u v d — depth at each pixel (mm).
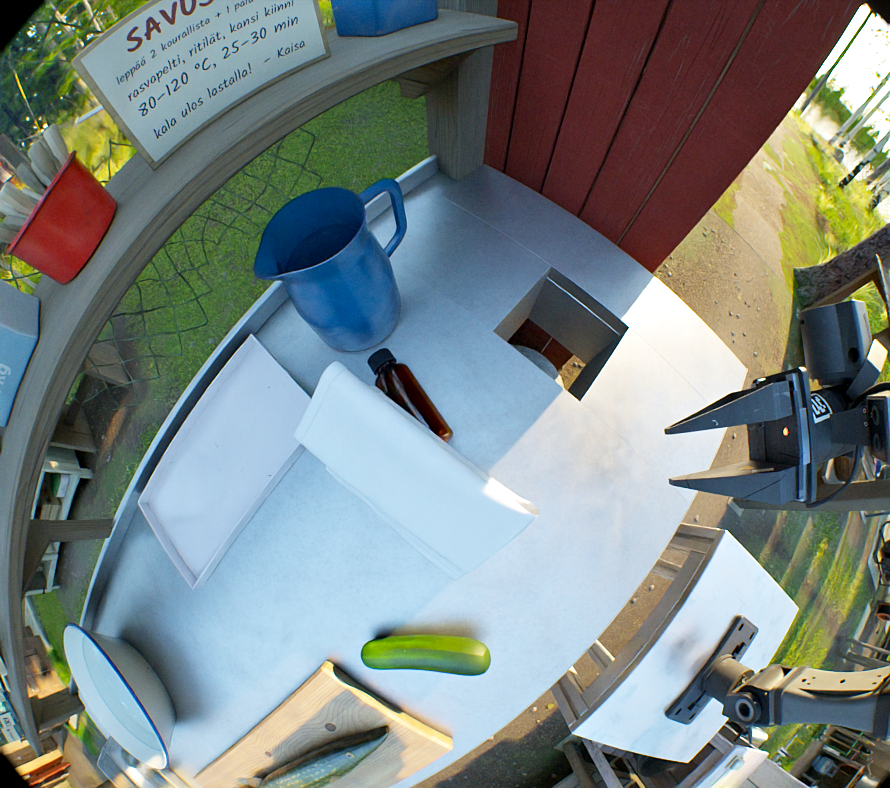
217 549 334
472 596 335
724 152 238
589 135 368
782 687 130
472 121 363
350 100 1777
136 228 107
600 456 371
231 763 221
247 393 380
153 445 331
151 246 122
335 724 266
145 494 331
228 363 368
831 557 1042
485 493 271
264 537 345
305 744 252
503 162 532
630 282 425
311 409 283
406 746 261
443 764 271
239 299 1366
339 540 347
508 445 373
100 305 109
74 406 1020
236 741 255
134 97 66
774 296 1440
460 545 299
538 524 354
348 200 263
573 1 174
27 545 122
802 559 1069
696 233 1507
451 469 271
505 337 530
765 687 156
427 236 435
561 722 952
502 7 227
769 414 154
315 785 205
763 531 1128
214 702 274
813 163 2196
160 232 122
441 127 375
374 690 303
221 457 361
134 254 114
